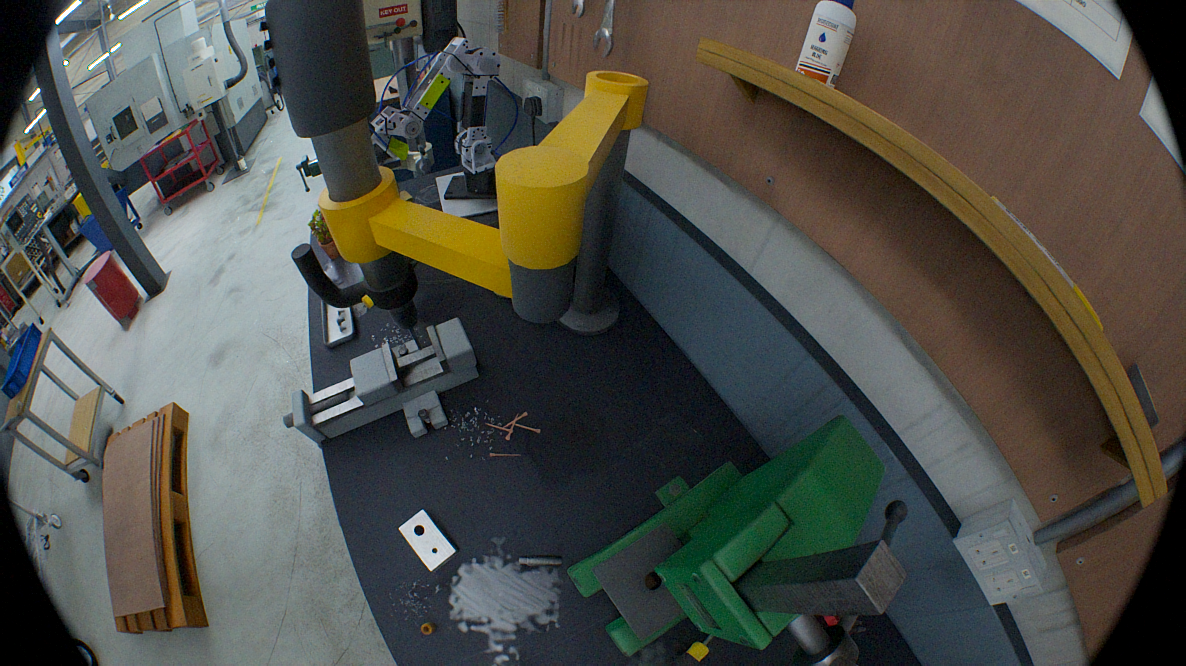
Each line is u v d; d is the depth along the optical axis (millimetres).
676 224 588
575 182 199
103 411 853
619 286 796
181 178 2479
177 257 1856
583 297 676
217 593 662
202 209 2334
